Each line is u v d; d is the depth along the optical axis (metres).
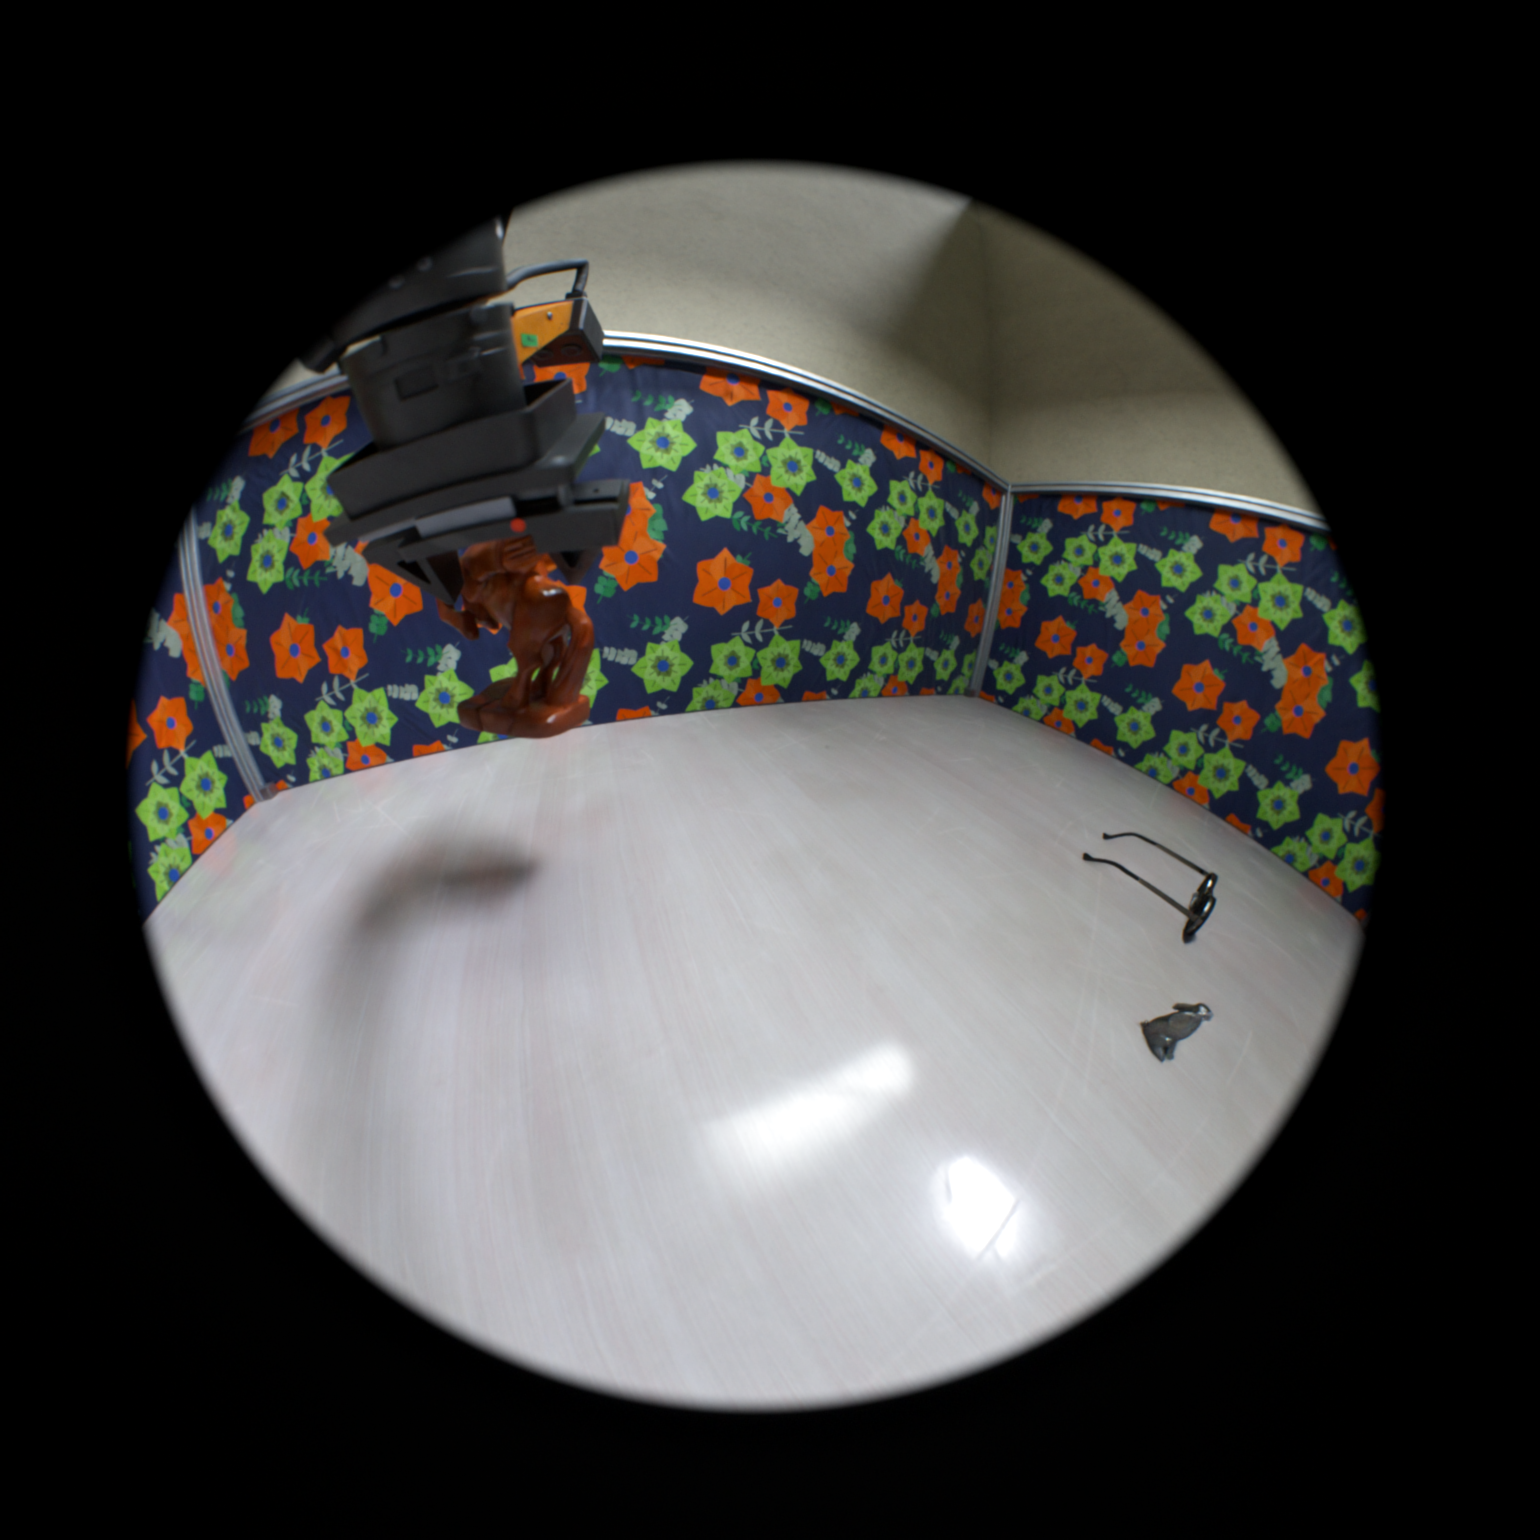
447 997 0.164
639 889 0.276
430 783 0.399
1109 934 0.219
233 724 0.229
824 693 0.783
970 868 0.309
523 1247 0.059
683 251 0.218
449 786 0.396
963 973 0.210
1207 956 0.167
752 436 0.448
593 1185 0.095
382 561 0.091
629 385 0.332
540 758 0.480
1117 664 0.584
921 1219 0.083
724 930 0.247
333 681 0.338
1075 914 0.246
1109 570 0.529
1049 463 0.564
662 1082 0.149
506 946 0.210
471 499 0.072
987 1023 0.174
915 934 0.244
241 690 0.228
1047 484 0.560
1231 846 0.312
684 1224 0.086
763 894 0.280
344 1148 0.057
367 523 0.060
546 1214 0.077
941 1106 0.133
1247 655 0.290
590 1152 0.110
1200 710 0.417
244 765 0.256
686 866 0.304
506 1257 0.052
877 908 0.268
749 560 0.570
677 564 0.526
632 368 0.315
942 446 0.538
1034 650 0.789
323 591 0.269
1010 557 0.764
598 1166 0.104
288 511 0.171
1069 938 0.224
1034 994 0.186
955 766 0.518
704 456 0.443
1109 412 0.347
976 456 0.695
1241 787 0.346
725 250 0.233
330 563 0.257
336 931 0.173
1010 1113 0.121
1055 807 0.417
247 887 0.161
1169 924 0.212
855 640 0.747
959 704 0.887
